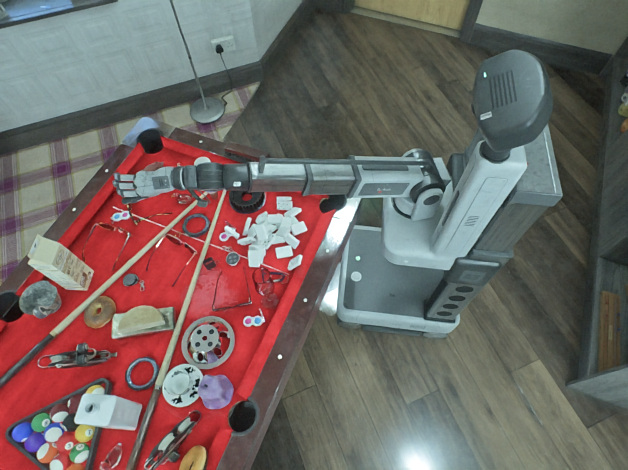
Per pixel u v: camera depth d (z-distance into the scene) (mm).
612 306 1917
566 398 1911
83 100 2594
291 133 2738
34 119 2569
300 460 1793
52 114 2589
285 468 1778
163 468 1122
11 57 2229
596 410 1885
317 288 1339
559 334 2059
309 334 2068
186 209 1523
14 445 1125
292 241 1433
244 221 1512
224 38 2605
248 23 2606
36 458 1115
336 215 1475
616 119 2528
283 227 1439
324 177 1140
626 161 2123
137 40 2420
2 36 2132
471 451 1806
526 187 979
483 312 2118
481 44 3154
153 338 1299
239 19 2561
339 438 1834
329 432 1847
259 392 1182
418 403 1904
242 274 1407
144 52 2495
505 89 772
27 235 2356
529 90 740
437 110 2835
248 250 1452
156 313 1279
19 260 2277
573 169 2573
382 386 1942
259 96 2914
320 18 3359
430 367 1984
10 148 2645
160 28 2416
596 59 2921
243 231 1476
